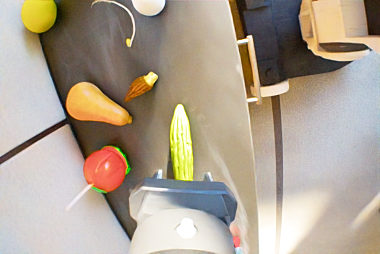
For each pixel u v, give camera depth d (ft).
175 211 0.465
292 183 4.233
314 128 3.607
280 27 2.595
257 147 4.084
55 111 1.209
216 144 1.135
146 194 0.640
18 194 0.879
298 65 2.752
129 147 1.298
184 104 1.080
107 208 1.570
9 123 0.884
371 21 0.887
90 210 1.386
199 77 1.000
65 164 1.241
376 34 0.880
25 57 0.991
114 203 1.606
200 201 0.618
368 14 0.892
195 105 1.068
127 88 1.121
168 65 1.010
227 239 0.422
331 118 3.433
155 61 1.017
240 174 1.180
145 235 0.411
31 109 1.031
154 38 0.966
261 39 2.680
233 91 0.988
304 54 2.661
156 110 1.136
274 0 2.452
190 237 0.377
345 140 3.519
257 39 2.695
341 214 4.258
